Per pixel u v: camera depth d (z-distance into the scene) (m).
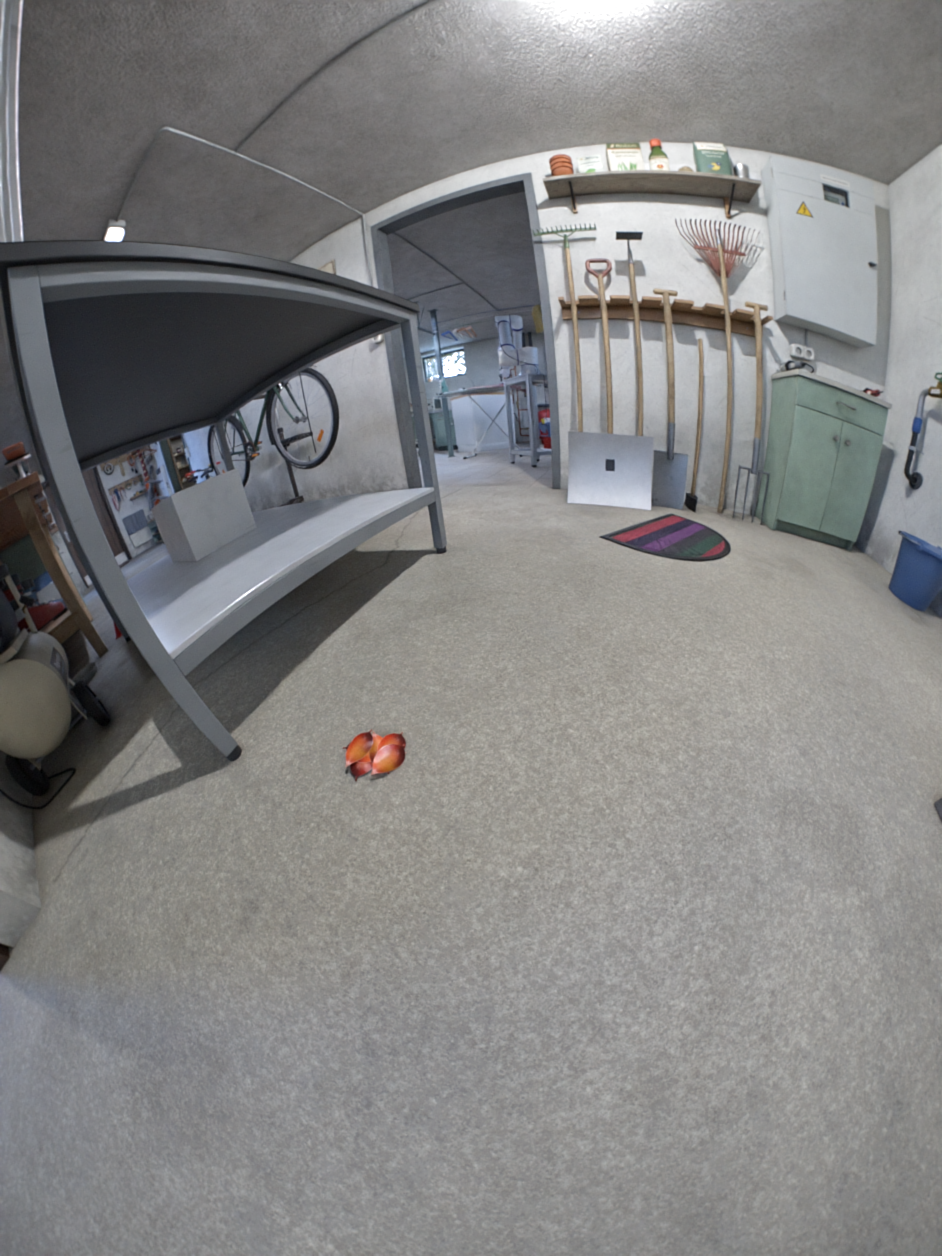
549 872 0.291
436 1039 0.146
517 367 4.524
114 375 0.274
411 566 0.994
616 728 0.440
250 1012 0.139
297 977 0.188
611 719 0.455
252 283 0.242
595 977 0.185
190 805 0.359
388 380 1.645
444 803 0.380
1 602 0.225
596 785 0.372
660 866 0.267
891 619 0.481
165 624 0.405
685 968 0.164
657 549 0.938
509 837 0.334
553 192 0.588
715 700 0.442
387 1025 0.157
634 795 0.350
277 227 0.724
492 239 1.321
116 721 0.514
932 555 0.362
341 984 0.190
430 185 0.679
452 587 0.847
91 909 0.158
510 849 0.321
